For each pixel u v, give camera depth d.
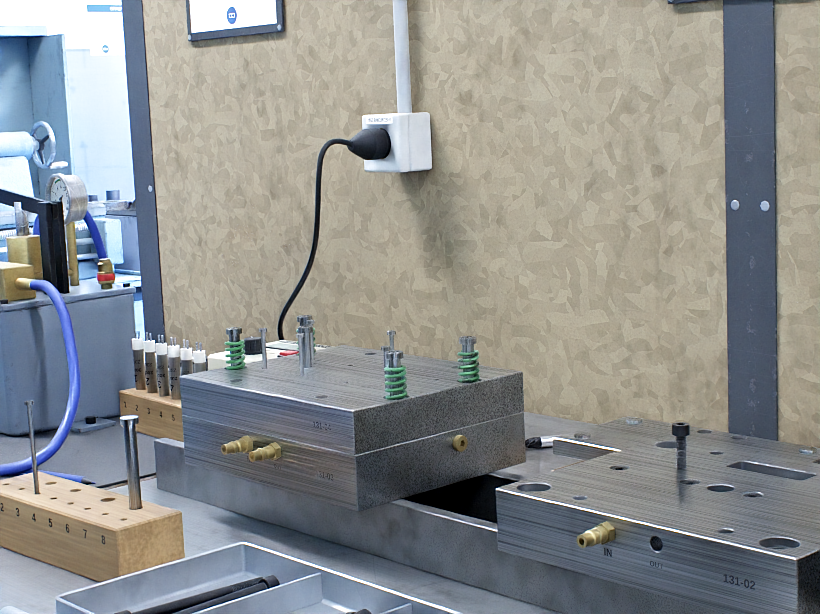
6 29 3.813
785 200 1.440
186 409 1.309
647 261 1.579
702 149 1.506
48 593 1.131
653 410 1.599
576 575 1.021
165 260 2.299
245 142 2.099
